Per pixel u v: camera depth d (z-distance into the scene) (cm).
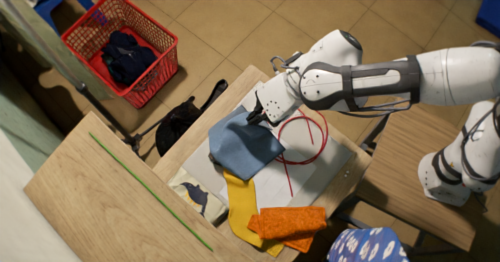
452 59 64.9
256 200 112.0
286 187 112.9
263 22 217.5
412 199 124.0
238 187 112.6
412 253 164.3
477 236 178.5
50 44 129.6
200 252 60.9
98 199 63.7
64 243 60.8
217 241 61.4
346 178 113.5
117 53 195.4
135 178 64.7
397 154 128.8
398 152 129.0
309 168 114.4
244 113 115.1
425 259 176.5
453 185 115.0
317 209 110.3
